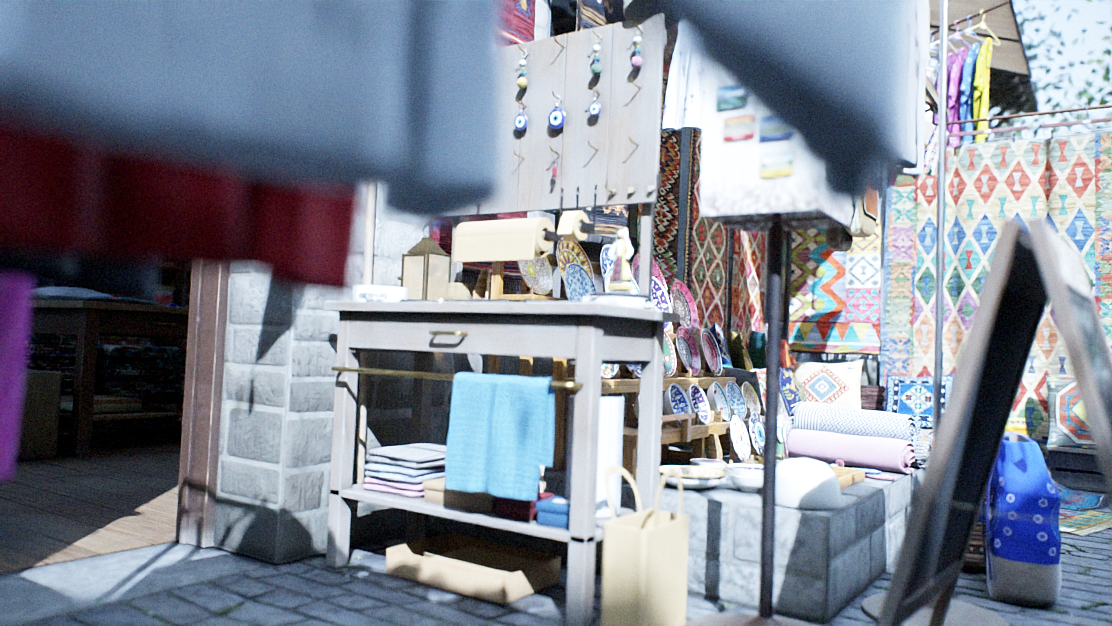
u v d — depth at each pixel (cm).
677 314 219.2
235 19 42.4
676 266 432.8
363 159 47.5
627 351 205.3
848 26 29.8
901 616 150.7
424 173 54.3
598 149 234.7
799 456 305.5
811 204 169.7
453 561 224.3
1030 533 222.2
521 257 232.6
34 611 188.0
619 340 201.9
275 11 43.6
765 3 24.3
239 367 249.2
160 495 324.6
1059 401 450.4
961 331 494.9
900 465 282.0
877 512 243.8
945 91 215.0
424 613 198.0
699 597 220.7
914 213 513.4
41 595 198.8
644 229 228.5
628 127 229.7
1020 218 480.6
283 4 43.8
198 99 41.4
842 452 293.9
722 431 292.7
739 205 178.4
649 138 225.7
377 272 264.6
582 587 186.9
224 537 247.8
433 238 260.9
